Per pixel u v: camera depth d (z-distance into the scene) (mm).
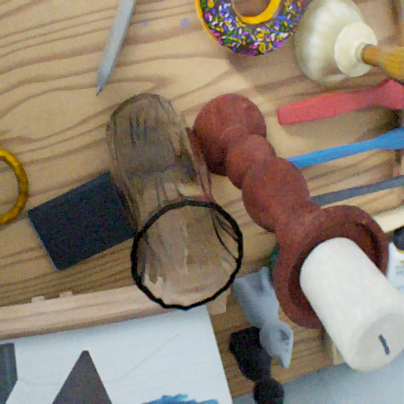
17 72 429
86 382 94
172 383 374
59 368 397
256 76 448
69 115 446
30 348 415
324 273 235
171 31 427
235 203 492
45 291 510
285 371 584
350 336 202
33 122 446
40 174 464
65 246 481
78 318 405
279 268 252
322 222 241
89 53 428
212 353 390
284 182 318
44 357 407
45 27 417
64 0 410
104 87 440
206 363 383
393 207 512
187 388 369
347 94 439
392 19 437
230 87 449
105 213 472
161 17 422
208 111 446
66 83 436
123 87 441
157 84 443
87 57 429
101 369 392
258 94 454
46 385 385
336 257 236
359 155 486
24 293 509
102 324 428
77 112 446
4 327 404
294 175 324
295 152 478
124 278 512
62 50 425
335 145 479
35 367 400
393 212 504
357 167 490
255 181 334
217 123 445
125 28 415
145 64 436
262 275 504
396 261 503
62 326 424
